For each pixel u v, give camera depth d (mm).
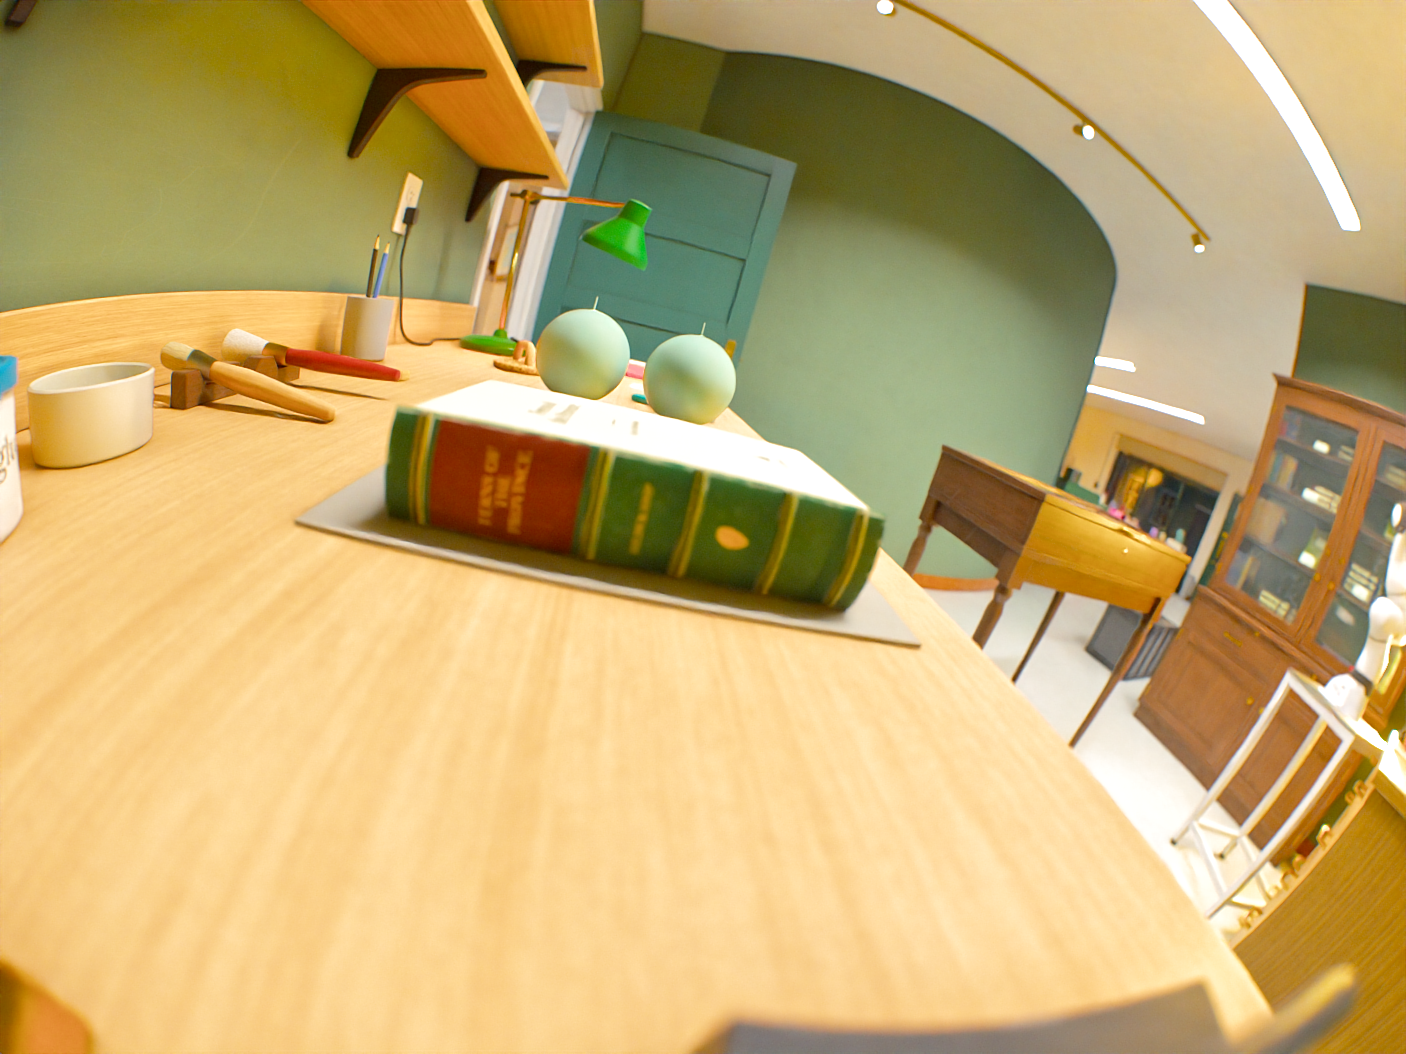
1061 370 2869
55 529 100
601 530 218
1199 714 1743
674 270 2214
